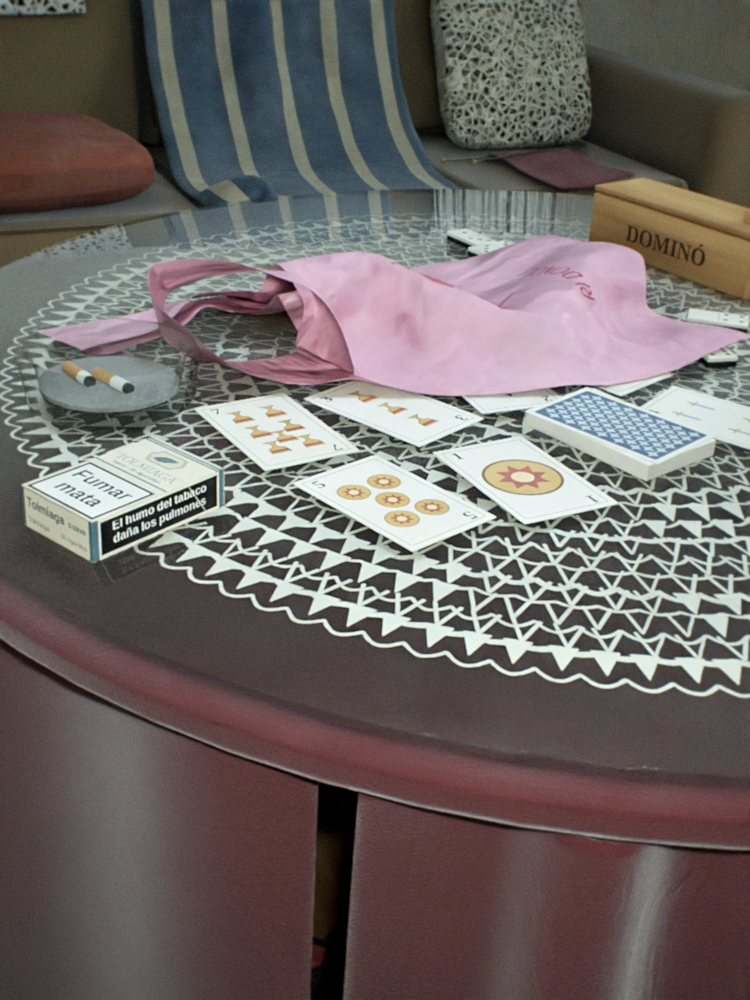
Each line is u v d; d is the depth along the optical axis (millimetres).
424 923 600
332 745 541
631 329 972
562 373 864
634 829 519
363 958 612
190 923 644
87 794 685
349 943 608
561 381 860
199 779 600
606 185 1160
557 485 745
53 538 663
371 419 814
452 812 535
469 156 2900
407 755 536
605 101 3060
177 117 2644
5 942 790
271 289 928
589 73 3113
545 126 2932
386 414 822
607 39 3498
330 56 2775
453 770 529
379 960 612
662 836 520
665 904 578
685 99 2820
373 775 535
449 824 573
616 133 3039
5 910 778
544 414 808
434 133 3094
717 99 2752
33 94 2648
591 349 898
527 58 2892
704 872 573
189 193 2471
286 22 2742
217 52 2698
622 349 930
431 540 681
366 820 568
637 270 1025
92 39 2667
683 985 603
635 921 563
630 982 584
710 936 586
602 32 3484
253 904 621
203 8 2687
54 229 2292
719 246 1067
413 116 2997
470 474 752
